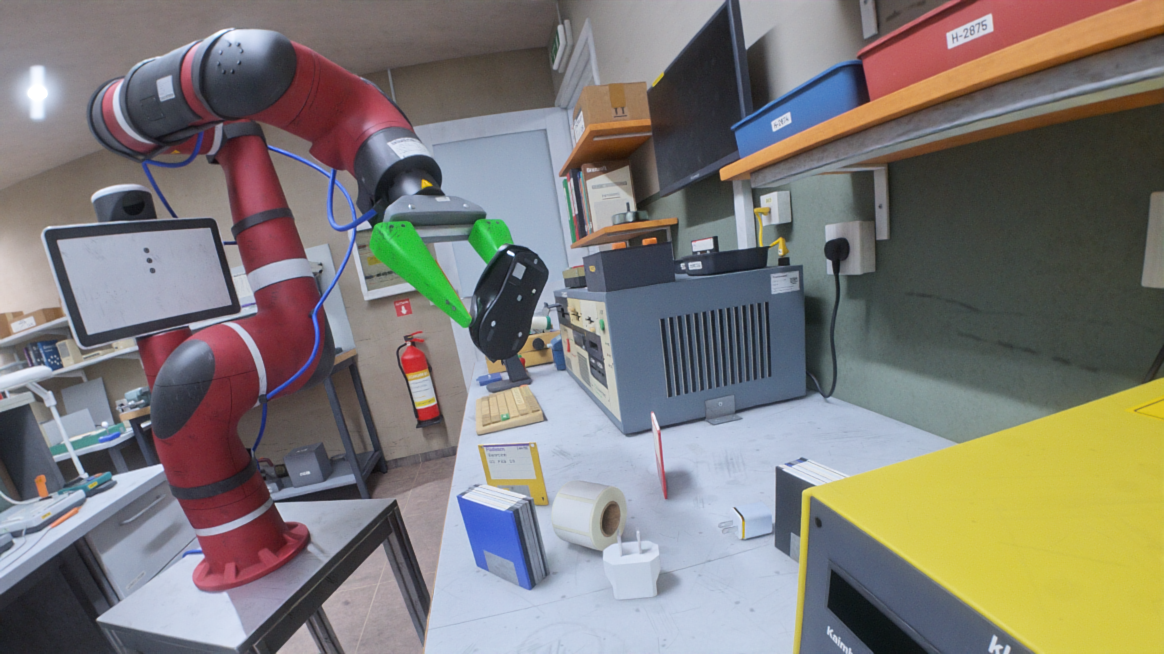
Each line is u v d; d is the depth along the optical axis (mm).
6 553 774
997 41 252
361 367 2945
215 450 624
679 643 376
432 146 2482
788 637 358
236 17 1560
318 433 3026
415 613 955
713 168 953
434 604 478
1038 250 434
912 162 569
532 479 642
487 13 2042
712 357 828
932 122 325
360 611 1705
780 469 434
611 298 764
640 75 1381
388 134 430
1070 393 435
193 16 1457
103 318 517
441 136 2474
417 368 2858
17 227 2203
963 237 527
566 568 505
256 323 648
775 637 361
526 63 2528
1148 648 106
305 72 372
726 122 853
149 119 420
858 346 781
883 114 356
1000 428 536
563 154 2644
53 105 1616
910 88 320
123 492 1057
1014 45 231
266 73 347
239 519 674
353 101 424
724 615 397
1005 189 452
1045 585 142
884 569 190
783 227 908
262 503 712
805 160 493
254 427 2930
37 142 1836
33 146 1853
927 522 194
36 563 748
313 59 378
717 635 376
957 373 589
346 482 2596
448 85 2498
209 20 1517
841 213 737
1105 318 380
